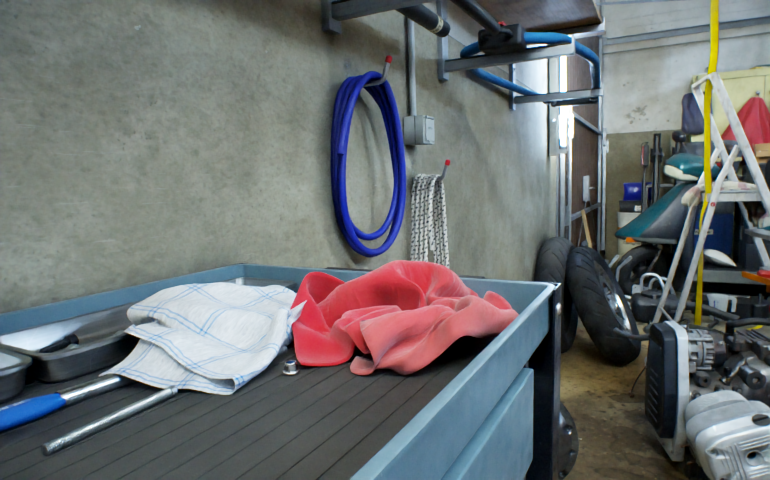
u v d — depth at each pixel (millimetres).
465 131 1613
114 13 575
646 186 4542
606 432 1862
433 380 386
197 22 680
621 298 2778
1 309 482
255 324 470
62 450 292
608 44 4851
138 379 379
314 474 263
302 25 878
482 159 1771
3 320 460
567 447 1363
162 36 633
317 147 927
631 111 4925
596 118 4769
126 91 592
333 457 280
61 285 532
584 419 1971
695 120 4199
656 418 1614
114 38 577
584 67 3966
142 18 607
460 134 1574
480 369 300
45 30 510
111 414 324
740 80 4113
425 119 1206
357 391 368
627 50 4856
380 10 892
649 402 1680
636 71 4862
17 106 490
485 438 318
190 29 670
